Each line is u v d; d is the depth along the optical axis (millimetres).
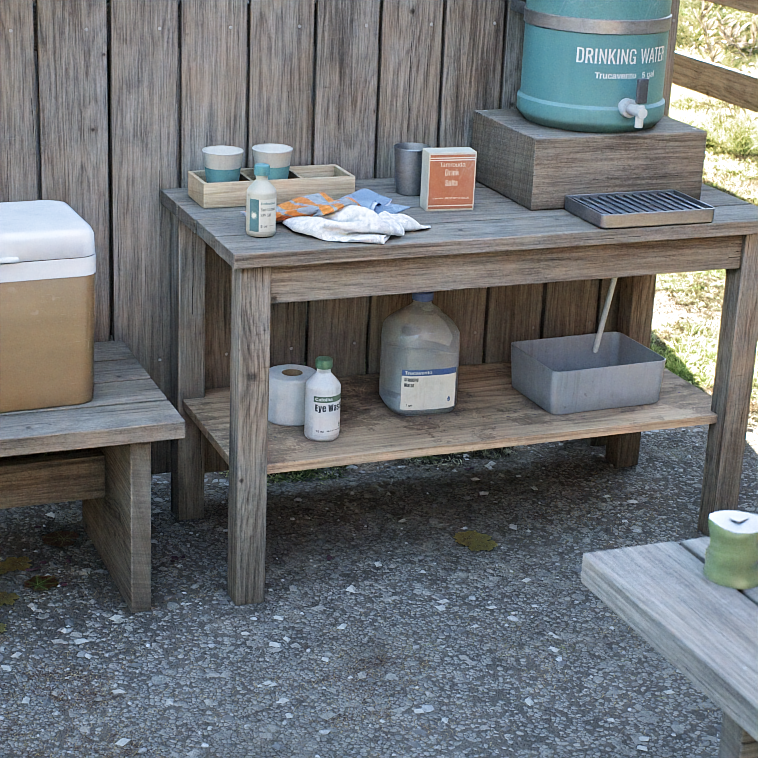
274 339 3780
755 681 1656
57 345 3207
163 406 3277
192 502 3745
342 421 3574
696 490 4025
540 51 3529
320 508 3841
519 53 3774
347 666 3175
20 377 3199
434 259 3305
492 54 3751
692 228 3464
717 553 1847
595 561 1894
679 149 3592
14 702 3007
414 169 3567
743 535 1829
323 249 3179
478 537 3718
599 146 3520
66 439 3135
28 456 3657
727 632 1749
